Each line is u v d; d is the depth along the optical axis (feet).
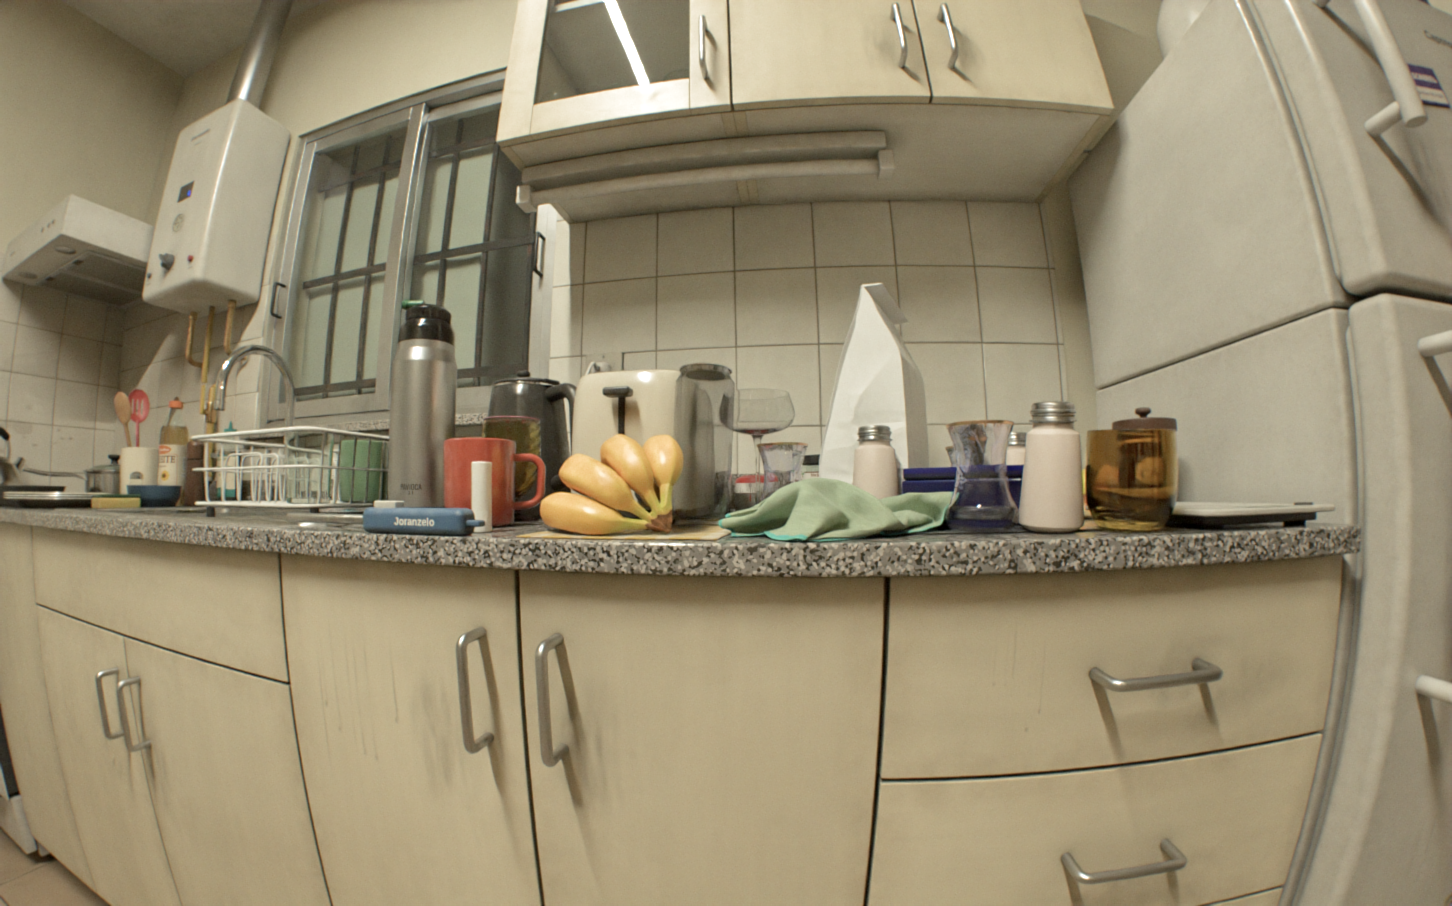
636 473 1.508
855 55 2.222
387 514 1.500
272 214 4.040
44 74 2.950
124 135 4.078
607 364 3.372
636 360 3.433
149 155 4.462
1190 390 1.897
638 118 2.422
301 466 2.004
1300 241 1.196
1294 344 1.293
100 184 3.942
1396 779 0.848
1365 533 1.032
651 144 2.642
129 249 3.393
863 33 2.217
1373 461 1.003
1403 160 0.872
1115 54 2.914
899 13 2.068
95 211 3.006
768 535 1.433
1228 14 1.213
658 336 3.412
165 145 4.616
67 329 3.849
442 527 1.468
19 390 3.383
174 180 3.530
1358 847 0.863
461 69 3.795
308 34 4.210
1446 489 0.855
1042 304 3.011
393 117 3.952
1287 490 1.362
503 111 2.528
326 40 4.144
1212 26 1.312
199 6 3.703
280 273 4.093
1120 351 2.444
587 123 2.442
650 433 2.150
